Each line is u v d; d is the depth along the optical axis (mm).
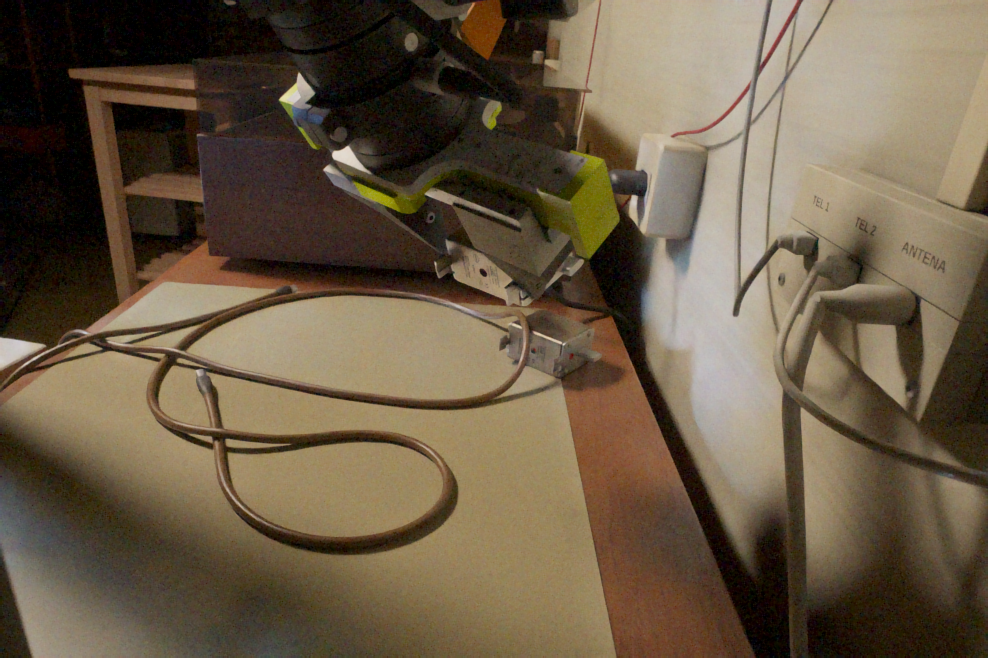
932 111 248
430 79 229
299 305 584
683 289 526
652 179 509
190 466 367
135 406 418
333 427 413
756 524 369
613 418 449
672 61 605
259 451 385
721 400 432
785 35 376
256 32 4163
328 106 242
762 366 375
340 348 513
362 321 563
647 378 613
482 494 363
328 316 567
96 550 306
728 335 428
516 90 207
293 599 289
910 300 212
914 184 255
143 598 283
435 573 308
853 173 275
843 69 312
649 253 637
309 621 279
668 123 603
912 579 240
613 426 439
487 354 522
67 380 441
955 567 220
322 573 303
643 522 353
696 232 505
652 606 301
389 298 614
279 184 621
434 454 385
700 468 461
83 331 493
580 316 610
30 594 281
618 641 282
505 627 283
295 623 277
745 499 385
